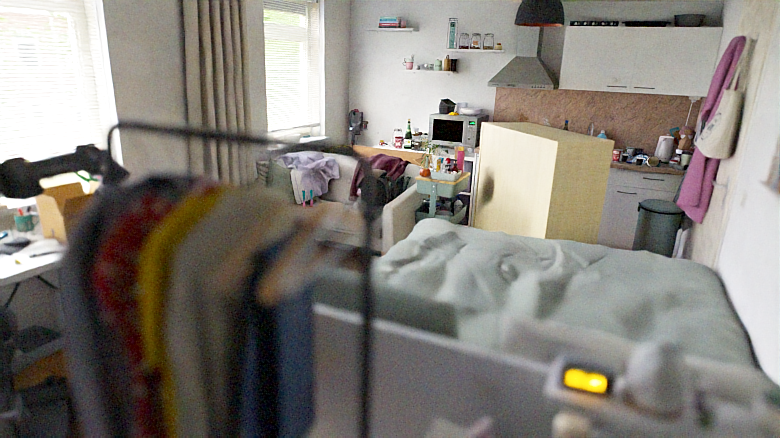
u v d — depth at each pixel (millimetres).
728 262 2616
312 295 1102
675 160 4216
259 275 939
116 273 885
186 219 928
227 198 921
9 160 1796
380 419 1457
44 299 2963
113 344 1017
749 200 2428
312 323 1120
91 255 951
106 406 1005
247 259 987
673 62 4148
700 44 4039
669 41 4122
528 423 1256
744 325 2176
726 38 3769
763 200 2211
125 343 941
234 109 3952
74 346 949
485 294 2317
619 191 4338
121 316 911
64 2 2960
